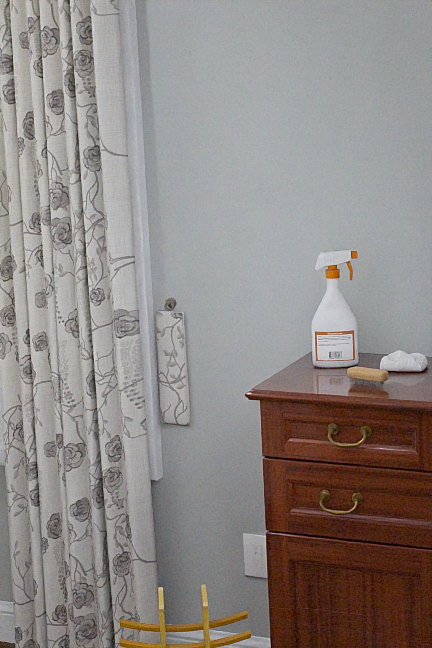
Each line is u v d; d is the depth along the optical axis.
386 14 3.728
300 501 3.625
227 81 3.932
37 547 4.281
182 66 3.974
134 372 4.078
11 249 4.115
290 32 3.836
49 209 4.055
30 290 4.128
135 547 4.152
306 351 3.999
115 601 4.196
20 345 4.159
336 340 3.725
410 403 3.435
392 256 3.850
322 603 3.657
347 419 3.523
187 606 4.309
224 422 4.140
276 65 3.869
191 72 3.967
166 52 3.984
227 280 4.049
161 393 4.173
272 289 4.002
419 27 3.702
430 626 3.547
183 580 4.296
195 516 4.237
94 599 4.270
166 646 3.708
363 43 3.767
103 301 4.060
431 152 3.754
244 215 3.990
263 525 4.157
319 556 3.625
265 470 3.636
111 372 4.103
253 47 3.884
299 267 3.958
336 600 3.641
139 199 4.064
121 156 3.972
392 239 3.841
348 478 3.553
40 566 4.298
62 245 4.061
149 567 4.184
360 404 3.478
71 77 3.957
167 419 4.184
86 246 4.013
